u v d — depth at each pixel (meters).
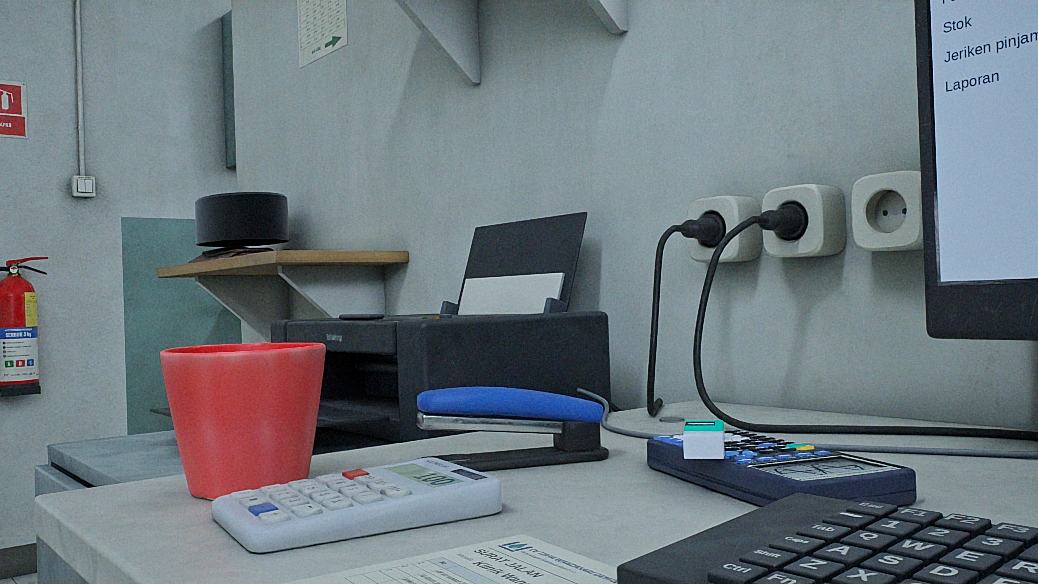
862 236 0.832
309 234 1.845
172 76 3.343
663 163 1.081
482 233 1.299
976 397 0.796
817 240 0.869
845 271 0.894
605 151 1.158
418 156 1.511
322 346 0.613
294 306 1.909
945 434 0.732
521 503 0.543
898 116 0.847
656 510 0.514
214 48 3.443
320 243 1.806
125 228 3.227
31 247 3.040
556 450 0.679
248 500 0.505
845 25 0.888
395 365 1.124
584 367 1.028
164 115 3.321
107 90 3.202
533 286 1.162
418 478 0.536
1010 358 0.773
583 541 0.454
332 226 1.763
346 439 1.023
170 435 1.104
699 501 0.532
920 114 0.633
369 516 0.476
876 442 0.713
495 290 1.225
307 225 1.851
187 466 0.585
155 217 3.292
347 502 0.482
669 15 1.068
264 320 1.895
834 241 0.879
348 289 1.565
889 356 0.860
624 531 0.470
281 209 1.751
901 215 0.820
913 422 0.811
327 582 0.400
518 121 1.298
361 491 0.507
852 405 0.891
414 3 1.299
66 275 3.103
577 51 1.196
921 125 0.632
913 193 0.793
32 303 2.925
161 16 3.325
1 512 2.964
